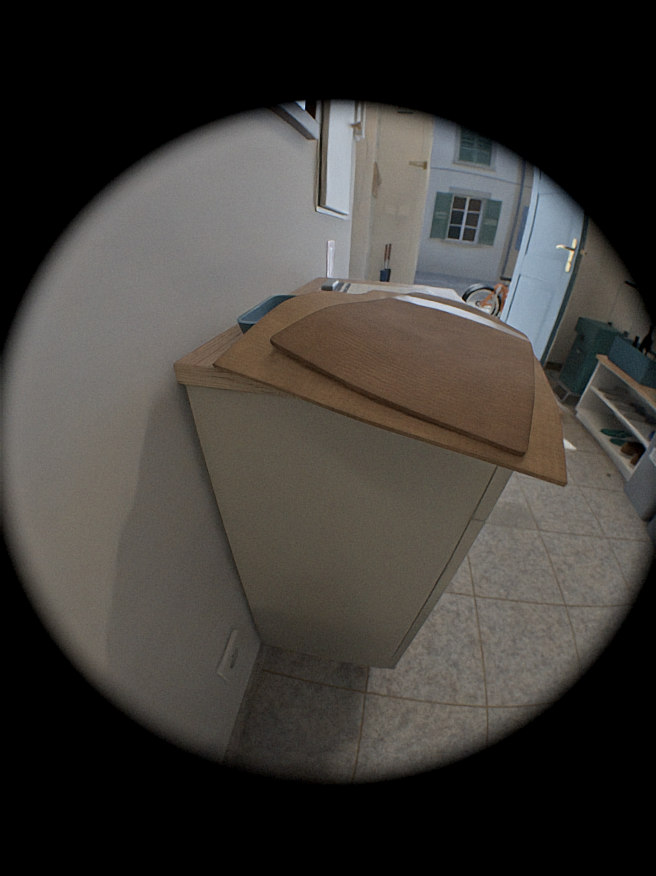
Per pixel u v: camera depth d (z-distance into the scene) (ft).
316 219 2.259
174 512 1.048
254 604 1.853
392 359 0.817
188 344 0.991
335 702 2.286
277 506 1.213
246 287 1.334
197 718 1.338
